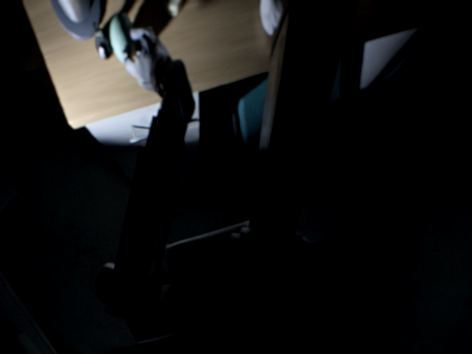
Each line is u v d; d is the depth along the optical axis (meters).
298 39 0.229
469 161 0.524
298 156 0.269
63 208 1.207
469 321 0.588
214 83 0.528
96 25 0.442
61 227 1.254
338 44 0.232
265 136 0.295
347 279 0.901
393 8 0.472
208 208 1.231
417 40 0.581
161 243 0.410
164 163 0.373
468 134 0.516
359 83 0.723
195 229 1.284
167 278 0.538
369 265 0.811
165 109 0.372
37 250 1.313
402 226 0.725
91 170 1.125
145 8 0.460
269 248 0.357
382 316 0.774
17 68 0.681
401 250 0.745
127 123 0.629
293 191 0.313
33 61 0.672
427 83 0.480
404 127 0.657
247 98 0.703
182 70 0.360
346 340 0.969
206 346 0.163
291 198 0.319
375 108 0.533
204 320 0.253
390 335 0.863
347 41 0.496
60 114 0.875
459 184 0.552
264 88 0.693
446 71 0.534
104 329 1.608
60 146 1.072
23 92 0.974
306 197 0.878
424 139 0.610
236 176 1.159
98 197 1.186
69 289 1.444
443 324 0.656
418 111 0.612
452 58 0.518
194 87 0.526
